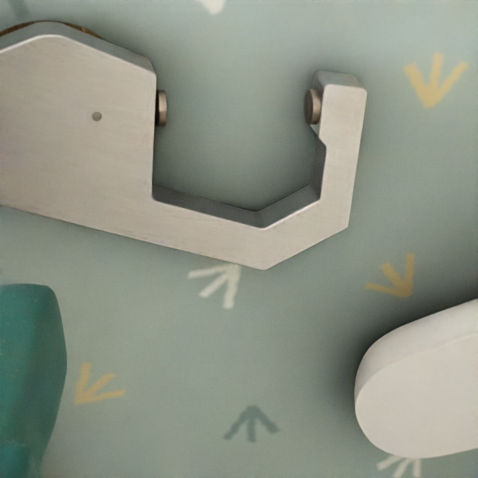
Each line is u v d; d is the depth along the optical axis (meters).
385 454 0.302
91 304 0.258
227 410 0.283
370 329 0.278
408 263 0.270
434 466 0.308
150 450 0.284
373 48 0.239
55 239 0.247
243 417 0.285
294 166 0.250
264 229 0.241
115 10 0.223
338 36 0.236
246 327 0.270
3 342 0.139
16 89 0.214
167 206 0.234
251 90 0.238
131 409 0.276
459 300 0.279
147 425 0.280
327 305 0.272
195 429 0.284
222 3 0.227
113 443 0.281
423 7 0.236
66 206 0.228
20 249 0.247
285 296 0.268
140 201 0.232
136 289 0.258
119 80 0.217
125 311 0.261
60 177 0.225
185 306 0.264
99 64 0.215
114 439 0.280
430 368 0.258
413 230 0.265
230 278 0.262
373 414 0.267
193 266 0.258
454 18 0.239
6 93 0.214
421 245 0.268
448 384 0.261
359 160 0.253
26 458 0.120
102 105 0.219
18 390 0.133
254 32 0.232
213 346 0.271
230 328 0.270
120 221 0.233
